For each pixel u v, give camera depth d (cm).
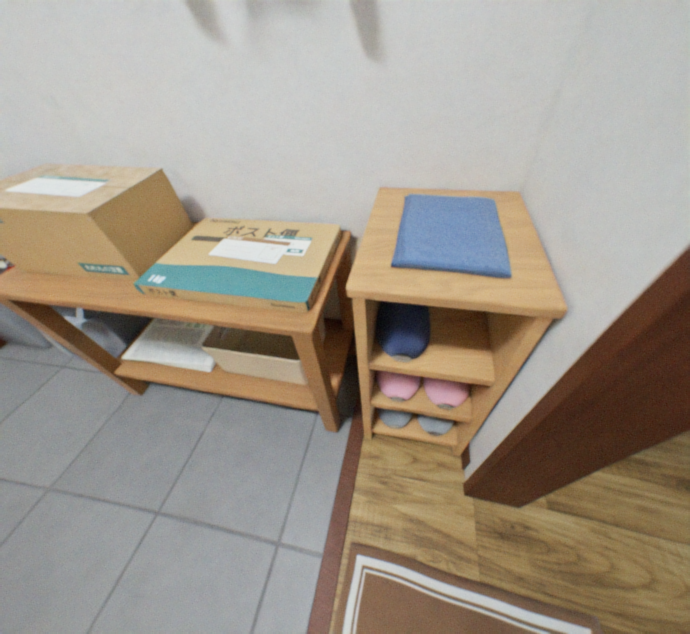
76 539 64.9
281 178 58.9
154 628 55.0
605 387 27.4
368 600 54.8
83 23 47.4
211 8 42.5
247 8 41.7
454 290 34.3
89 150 63.5
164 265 54.1
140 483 71.3
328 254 54.1
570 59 38.9
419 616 53.1
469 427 58.4
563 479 46.1
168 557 61.4
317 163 55.2
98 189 51.4
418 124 47.2
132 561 61.5
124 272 54.3
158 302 50.9
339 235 60.5
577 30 37.1
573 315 31.3
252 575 58.5
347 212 61.5
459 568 57.4
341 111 48.1
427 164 51.4
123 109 55.5
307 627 53.5
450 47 40.1
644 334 22.0
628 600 54.1
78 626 56.1
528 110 43.3
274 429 78.4
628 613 53.1
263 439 76.7
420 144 49.3
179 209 62.7
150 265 56.7
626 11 29.8
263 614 54.9
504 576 56.4
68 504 69.6
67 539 65.1
